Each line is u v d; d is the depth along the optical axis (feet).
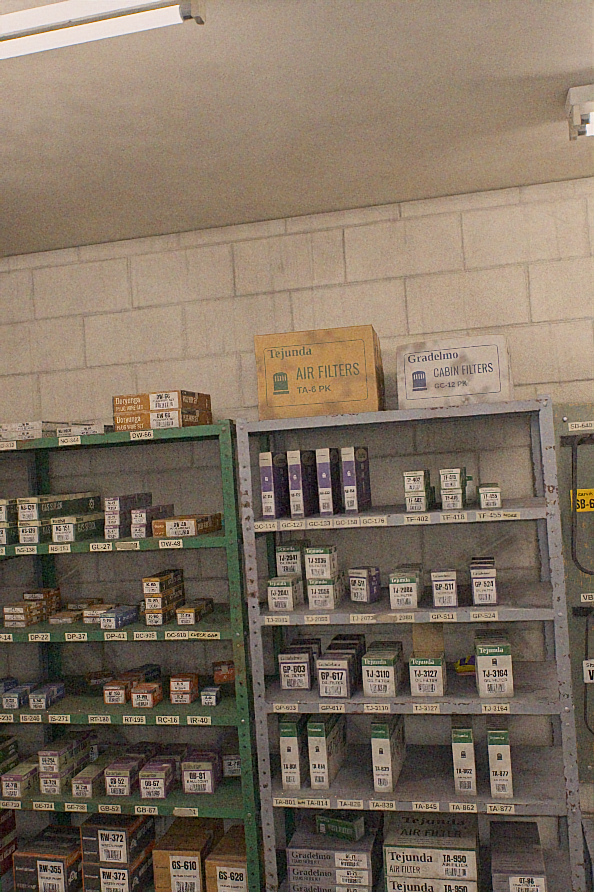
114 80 5.877
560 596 7.307
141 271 9.932
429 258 9.136
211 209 9.004
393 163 7.947
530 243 8.885
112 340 10.015
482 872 8.351
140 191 8.266
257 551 9.576
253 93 6.236
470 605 7.742
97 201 8.482
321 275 9.416
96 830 8.555
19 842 10.034
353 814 8.362
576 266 8.773
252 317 9.609
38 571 10.078
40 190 8.038
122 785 8.468
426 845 7.863
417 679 7.810
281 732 8.079
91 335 10.080
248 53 5.618
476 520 7.488
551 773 8.017
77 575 10.109
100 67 5.673
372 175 8.250
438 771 8.263
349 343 7.883
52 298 10.207
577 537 8.698
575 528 8.416
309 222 9.452
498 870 7.615
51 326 10.212
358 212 9.321
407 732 9.165
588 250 8.754
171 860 8.449
